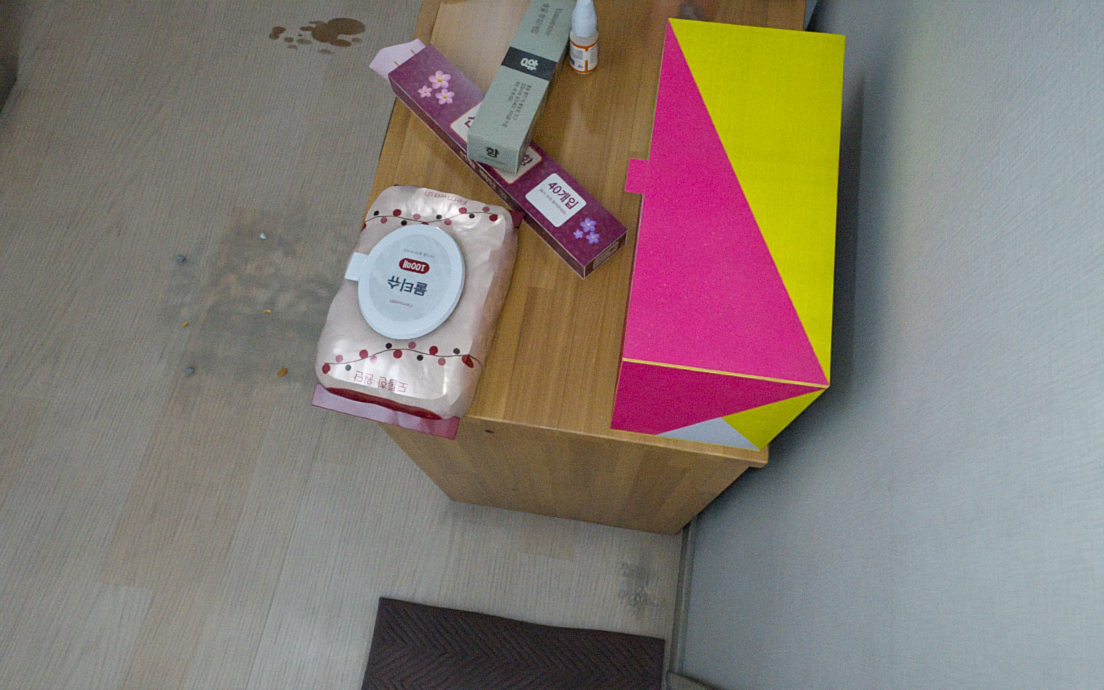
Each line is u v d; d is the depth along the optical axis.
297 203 1.167
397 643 0.947
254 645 0.957
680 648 0.895
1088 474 0.213
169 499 1.018
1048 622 0.222
